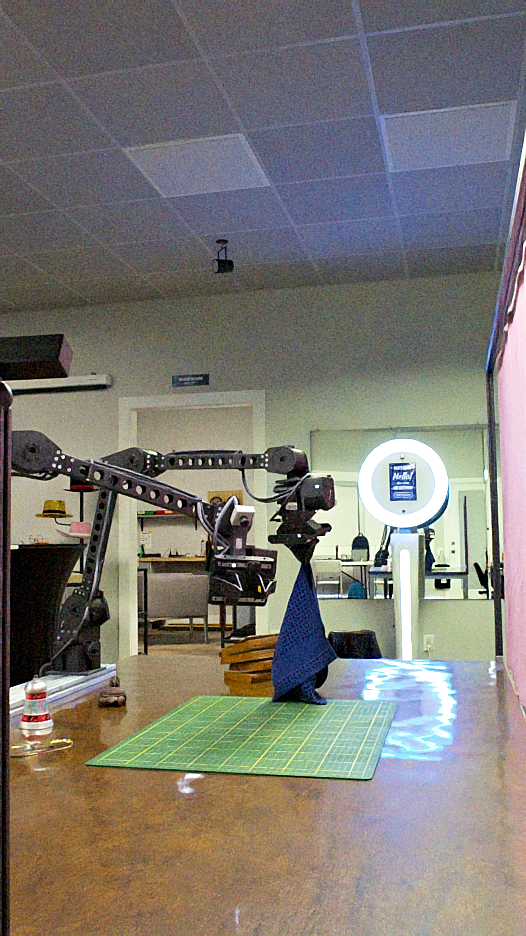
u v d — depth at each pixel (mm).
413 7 2933
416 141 3922
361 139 3924
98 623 2095
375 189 4495
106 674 2140
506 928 736
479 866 880
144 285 6135
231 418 10808
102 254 5456
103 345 6587
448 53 3220
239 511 1510
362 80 3411
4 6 2889
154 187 4431
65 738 1493
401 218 4910
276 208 4740
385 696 1854
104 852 937
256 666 2077
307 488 1773
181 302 6463
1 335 6805
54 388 6607
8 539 689
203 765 1293
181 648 8455
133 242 5246
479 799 1108
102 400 6553
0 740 666
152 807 1097
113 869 887
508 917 758
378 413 6047
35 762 1329
